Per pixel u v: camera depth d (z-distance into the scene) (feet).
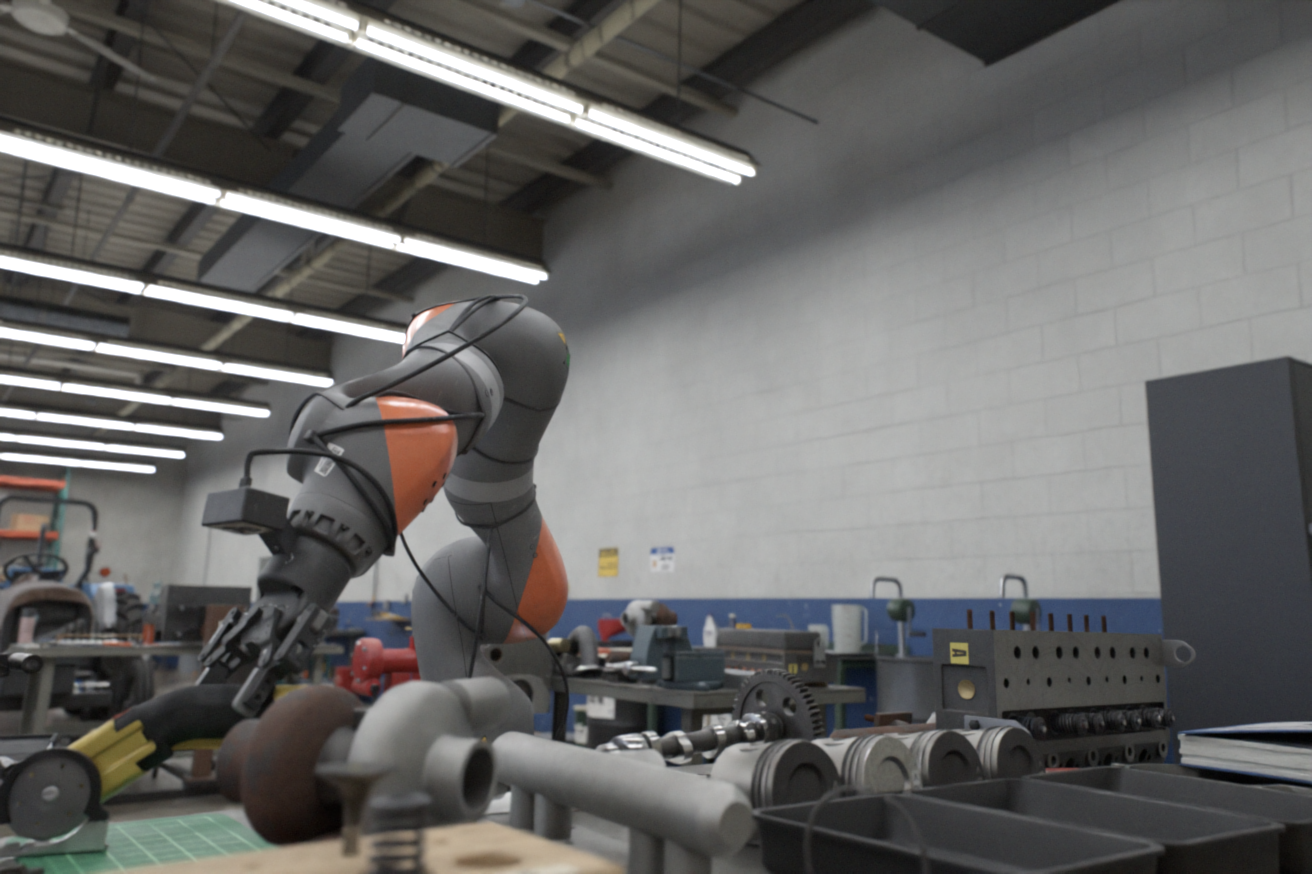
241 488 3.057
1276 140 15.351
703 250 26.295
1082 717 4.463
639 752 2.801
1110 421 16.798
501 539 5.000
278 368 37.964
